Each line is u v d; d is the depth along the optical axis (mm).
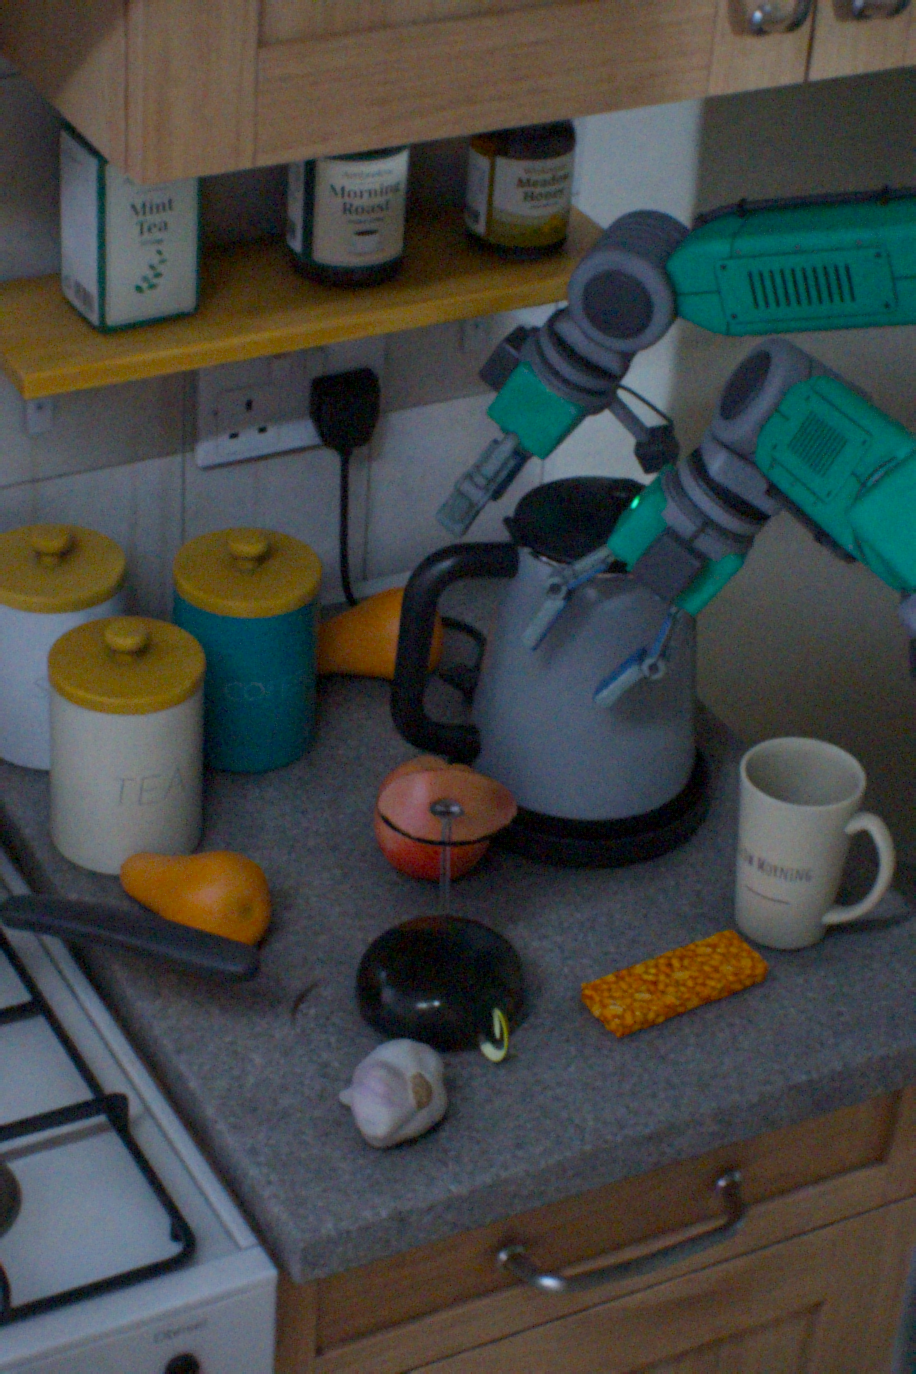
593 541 1931
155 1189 1759
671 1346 1992
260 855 2002
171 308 1961
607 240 1916
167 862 1916
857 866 2030
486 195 2054
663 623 1872
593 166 2198
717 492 1807
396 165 1984
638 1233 1926
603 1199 1891
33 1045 1882
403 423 2227
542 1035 1864
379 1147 1762
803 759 1943
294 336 1973
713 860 2026
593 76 1757
